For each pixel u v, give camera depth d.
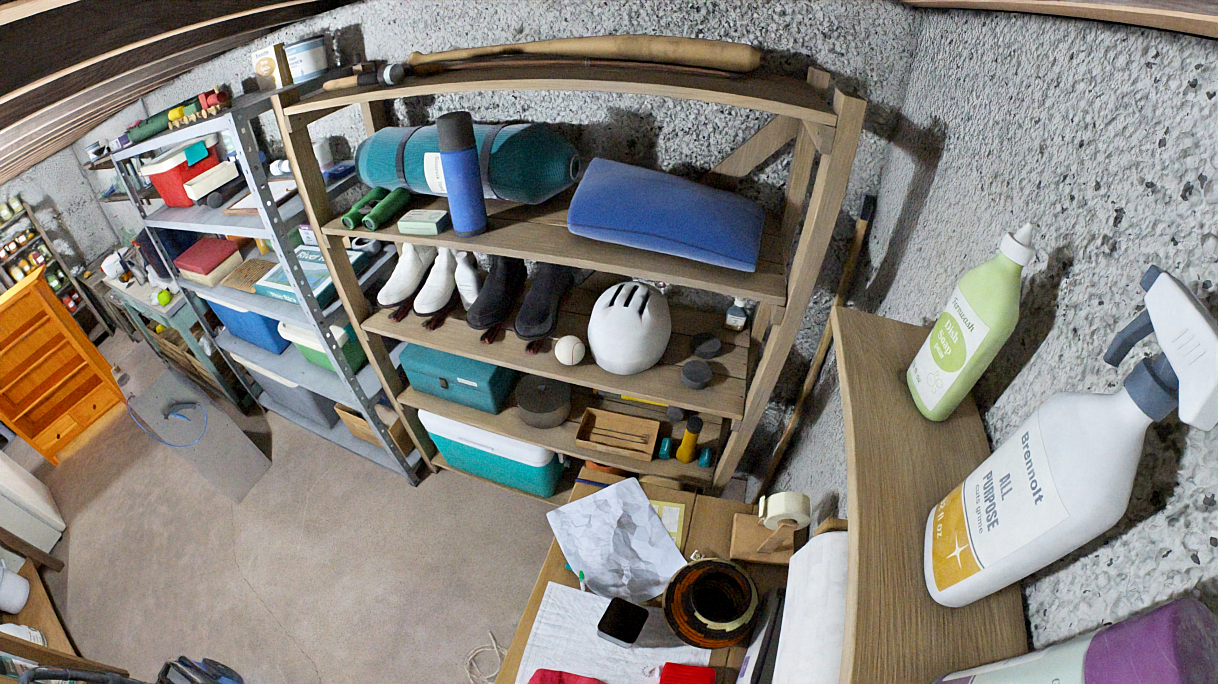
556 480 1.641
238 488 1.618
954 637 0.214
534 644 0.722
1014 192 0.350
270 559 1.448
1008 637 0.198
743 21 0.714
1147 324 0.115
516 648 0.715
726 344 1.140
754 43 0.741
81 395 1.682
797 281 0.692
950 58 0.477
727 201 0.774
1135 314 0.172
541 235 0.883
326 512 1.663
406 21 0.890
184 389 1.292
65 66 0.232
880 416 0.388
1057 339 0.270
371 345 1.293
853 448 0.364
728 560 0.850
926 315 0.578
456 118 0.712
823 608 0.463
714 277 0.770
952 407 0.354
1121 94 0.163
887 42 0.627
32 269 1.725
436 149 0.901
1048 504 0.152
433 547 1.592
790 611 0.541
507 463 1.513
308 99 0.772
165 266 1.449
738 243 0.734
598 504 0.960
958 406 0.388
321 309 1.176
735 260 0.739
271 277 1.241
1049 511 0.150
